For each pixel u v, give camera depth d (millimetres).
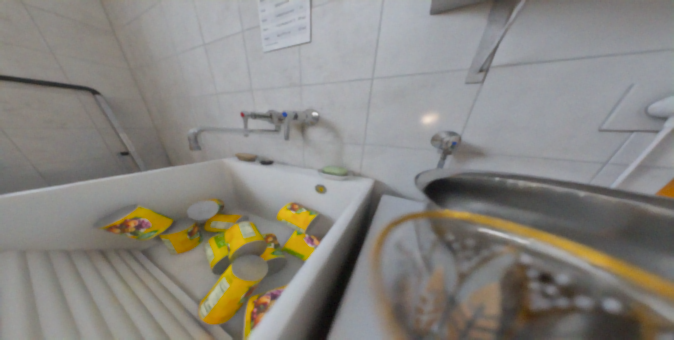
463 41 257
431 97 301
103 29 697
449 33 260
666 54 188
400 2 272
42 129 627
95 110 723
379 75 326
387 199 338
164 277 334
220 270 355
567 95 231
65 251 314
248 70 468
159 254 414
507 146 280
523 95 249
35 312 193
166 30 562
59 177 681
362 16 302
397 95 325
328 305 208
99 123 740
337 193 390
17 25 551
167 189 444
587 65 214
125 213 348
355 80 350
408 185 383
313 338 174
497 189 215
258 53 432
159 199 433
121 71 763
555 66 226
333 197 401
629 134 220
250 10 397
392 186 402
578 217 174
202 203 459
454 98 287
